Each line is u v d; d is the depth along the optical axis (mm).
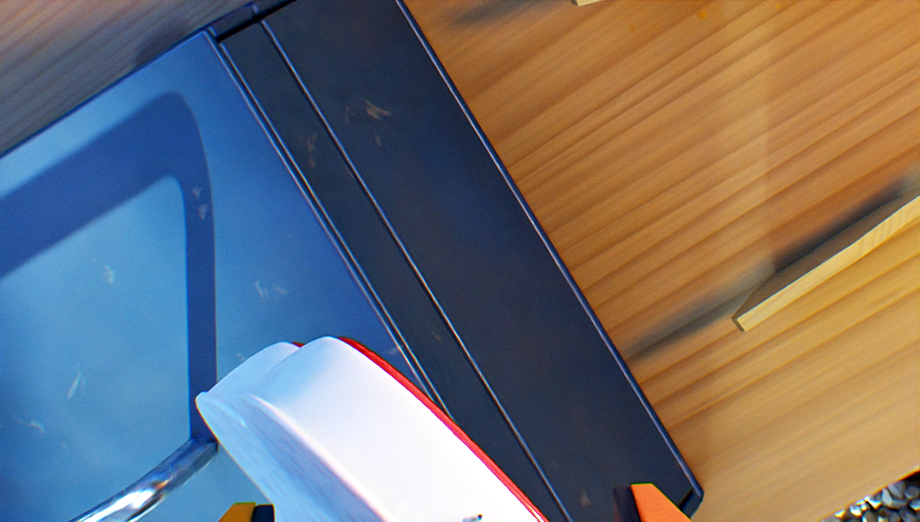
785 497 653
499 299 622
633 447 640
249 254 586
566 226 654
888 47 614
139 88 585
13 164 602
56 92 695
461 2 648
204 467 600
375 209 600
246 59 583
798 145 628
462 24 650
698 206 641
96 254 600
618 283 654
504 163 656
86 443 615
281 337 589
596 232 652
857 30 615
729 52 628
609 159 646
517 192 654
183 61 579
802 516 653
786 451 650
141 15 680
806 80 623
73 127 593
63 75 693
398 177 611
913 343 631
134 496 578
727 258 642
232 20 586
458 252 617
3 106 702
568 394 627
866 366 637
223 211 586
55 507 623
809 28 619
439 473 259
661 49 633
